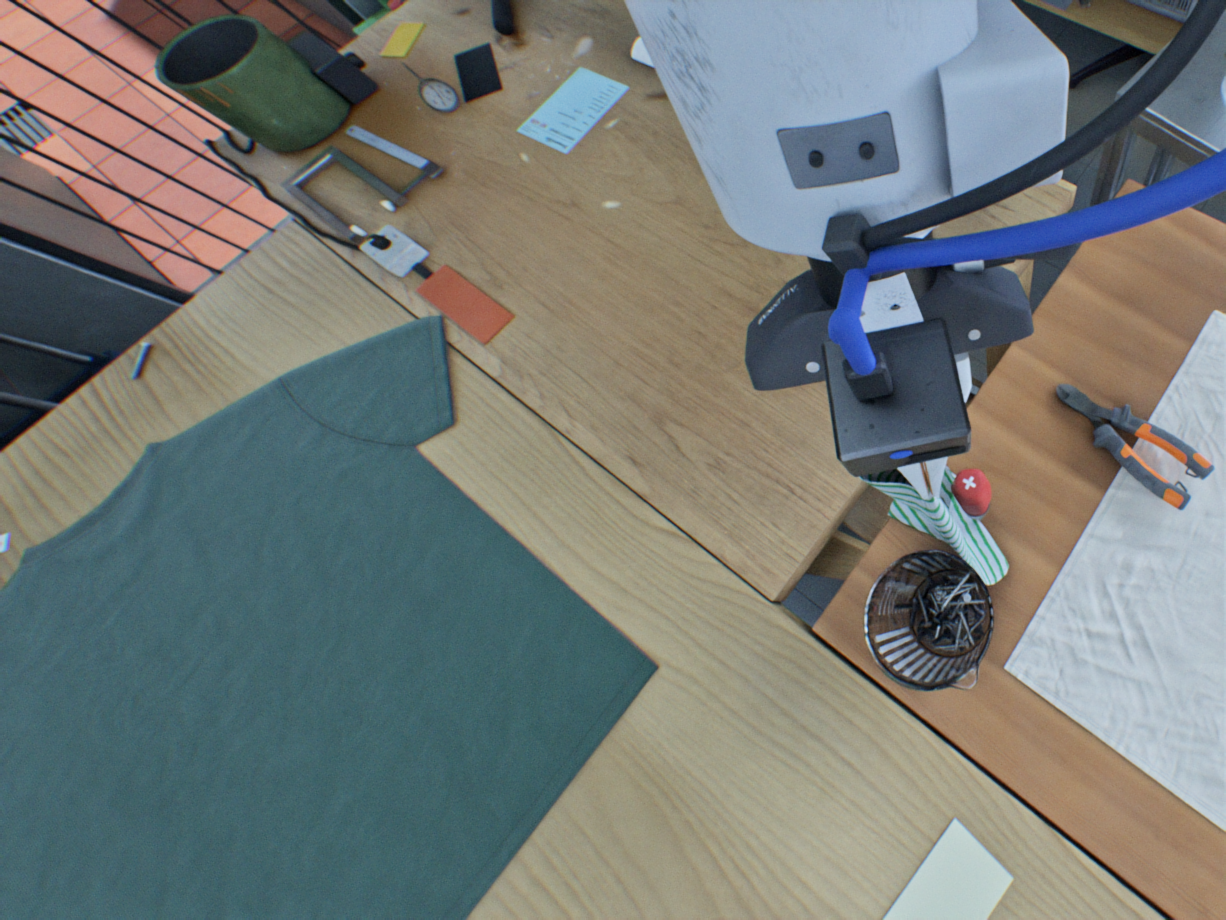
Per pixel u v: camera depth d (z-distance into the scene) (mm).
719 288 715
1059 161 118
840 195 155
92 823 532
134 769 547
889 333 176
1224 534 579
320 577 604
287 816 527
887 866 495
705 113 144
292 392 686
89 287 1529
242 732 554
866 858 498
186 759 548
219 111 756
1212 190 104
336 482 642
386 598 593
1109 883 484
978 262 234
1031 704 534
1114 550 579
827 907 487
